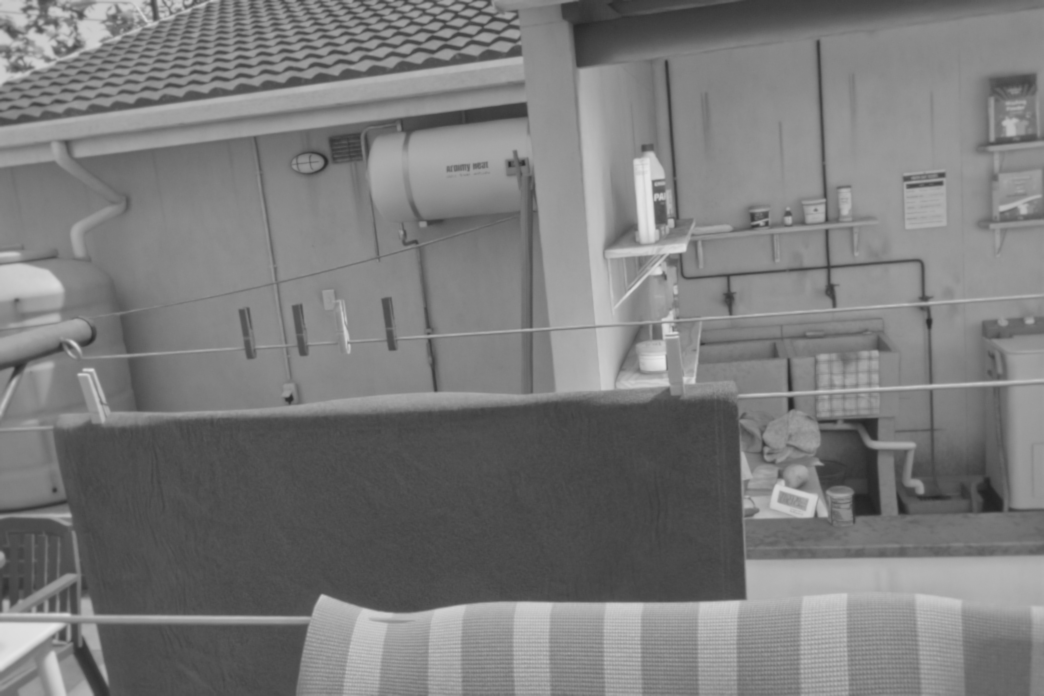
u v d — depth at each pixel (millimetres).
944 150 4825
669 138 5093
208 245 5776
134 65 6458
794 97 4924
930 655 388
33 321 5027
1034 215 4651
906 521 2426
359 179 5497
